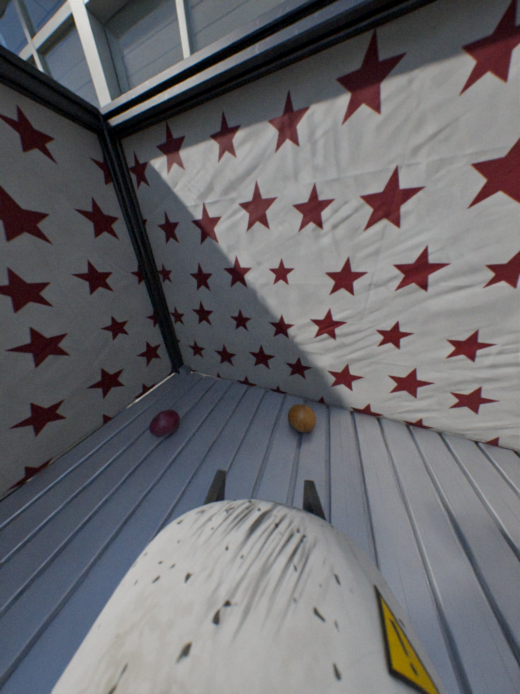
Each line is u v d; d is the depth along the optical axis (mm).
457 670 160
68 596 200
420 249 254
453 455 327
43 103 264
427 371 322
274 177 281
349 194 256
